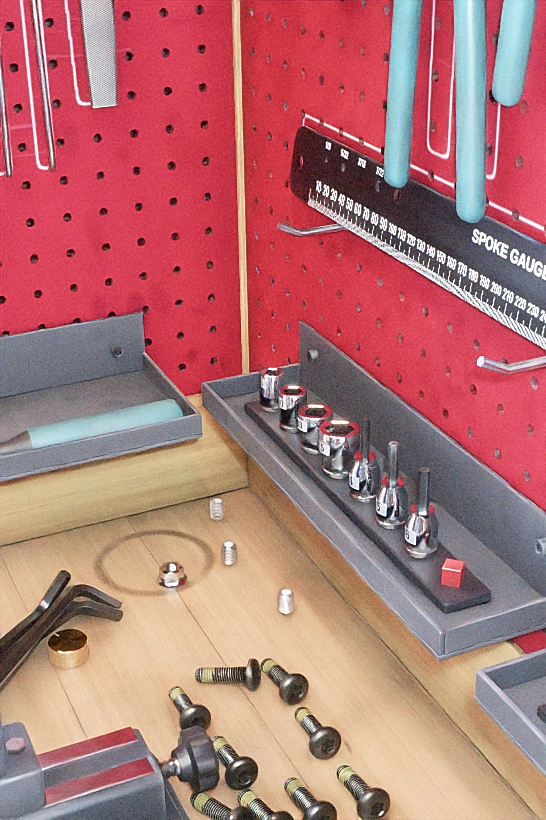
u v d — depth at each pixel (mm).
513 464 626
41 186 822
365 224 700
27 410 850
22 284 844
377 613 806
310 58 744
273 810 677
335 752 710
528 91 553
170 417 804
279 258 847
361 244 731
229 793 689
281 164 813
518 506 623
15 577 882
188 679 778
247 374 828
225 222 889
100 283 868
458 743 722
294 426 764
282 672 762
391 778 697
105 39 776
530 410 603
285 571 883
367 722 739
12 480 897
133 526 940
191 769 656
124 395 868
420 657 760
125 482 938
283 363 878
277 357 886
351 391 776
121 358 895
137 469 938
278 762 710
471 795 684
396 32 602
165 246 877
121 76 814
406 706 751
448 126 619
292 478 703
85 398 865
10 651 778
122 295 879
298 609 842
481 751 711
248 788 692
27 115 799
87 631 824
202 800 671
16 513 910
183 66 829
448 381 670
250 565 890
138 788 630
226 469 972
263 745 723
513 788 686
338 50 709
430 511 633
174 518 949
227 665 789
